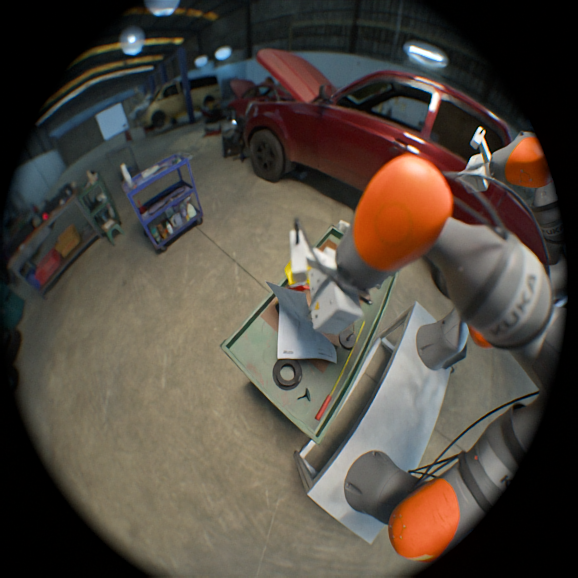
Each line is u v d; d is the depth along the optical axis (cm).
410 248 18.3
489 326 12.5
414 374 65.2
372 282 25.5
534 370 8.3
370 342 54.8
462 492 10.8
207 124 603.1
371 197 19.9
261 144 230.2
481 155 29.6
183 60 425.0
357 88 115.2
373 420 56.4
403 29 217.4
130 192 114.5
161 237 178.6
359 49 361.6
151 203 161.0
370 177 158.4
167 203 161.7
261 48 557.0
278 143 211.2
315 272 38.5
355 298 31.0
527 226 58.8
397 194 16.6
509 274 9.6
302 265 25.5
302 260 26.1
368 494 32.9
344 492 41.7
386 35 273.6
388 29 246.8
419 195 14.9
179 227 188.6
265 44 532.0
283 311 61.6
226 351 52.3
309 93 160.3
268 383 51.3
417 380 63.5
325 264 28.5
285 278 67.7
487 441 12.2
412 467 43.4
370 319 63.6
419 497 17.0
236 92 506.0
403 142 115.5
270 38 496.6
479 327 14.2
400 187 16.1
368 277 24.8
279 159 225.3
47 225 109.1
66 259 155.9
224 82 802.1
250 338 58.9
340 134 151.4
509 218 71.2
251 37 525.6
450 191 105.7
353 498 37.3
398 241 18.7
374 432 53.8
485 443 12.4
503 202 71.1
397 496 26.4
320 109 148.2
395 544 13.1
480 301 13.0
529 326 7.8
